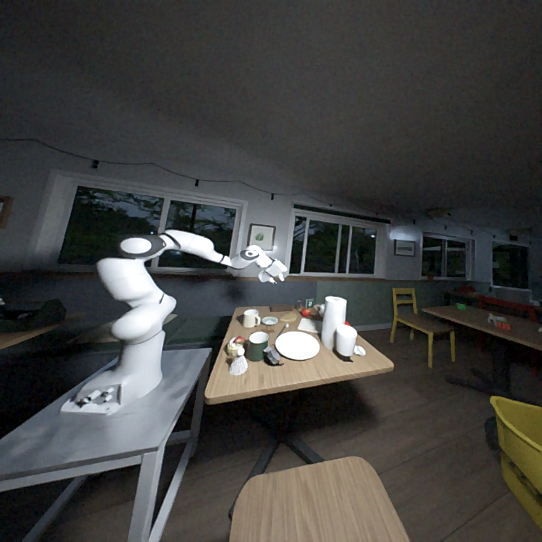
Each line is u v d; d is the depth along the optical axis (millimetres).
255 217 1639
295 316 917
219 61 664
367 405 956
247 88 766
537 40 543
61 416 402
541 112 787
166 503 484
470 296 2073
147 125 1042
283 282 1649
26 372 784
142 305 497
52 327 682
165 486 578
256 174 1593
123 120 1014
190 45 618
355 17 519
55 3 532
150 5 522
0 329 601
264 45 604
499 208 2058
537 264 3523
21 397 775
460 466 693
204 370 687
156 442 362
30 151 1157
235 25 556
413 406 970
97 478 585
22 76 780
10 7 548
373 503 371
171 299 600
